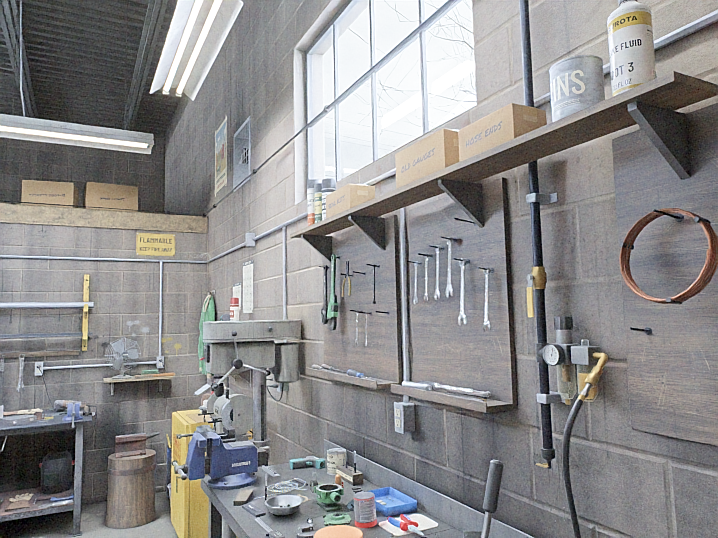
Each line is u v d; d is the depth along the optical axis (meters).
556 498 1.441
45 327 4.768
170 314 5.265
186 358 5.294
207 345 2.827
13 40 5.108
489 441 1.680
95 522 4.341
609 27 1.145
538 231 1.457
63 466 4.382
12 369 4.626
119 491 4.235
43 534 4.115
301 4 3.277
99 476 4.850
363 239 2.423
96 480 4.836
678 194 1.147
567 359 1.336
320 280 2.897
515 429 1.582
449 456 1.858
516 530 1.532
